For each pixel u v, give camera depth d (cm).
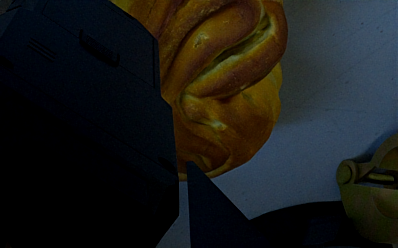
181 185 54.4
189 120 42.4
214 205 17.2
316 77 51.1
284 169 57.4
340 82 52.4
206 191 17.8
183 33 38.5
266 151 55.0
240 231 16.2
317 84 51.7
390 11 49.0
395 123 58.2
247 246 15.6
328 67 50.8
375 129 57.8
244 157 46.8
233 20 39.3
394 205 57.5
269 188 58.5
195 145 43.6
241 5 38.9
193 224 16.4
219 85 41.2
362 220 56.8
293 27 47.0
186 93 41.9
